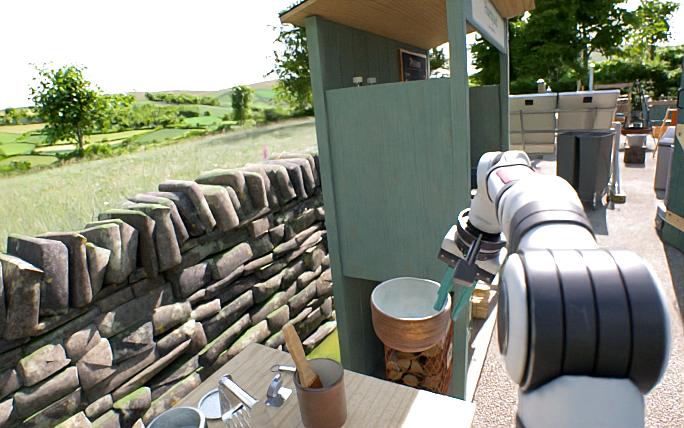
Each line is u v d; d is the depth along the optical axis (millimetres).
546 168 6809
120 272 1282
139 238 1396
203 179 1910
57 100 39500
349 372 904
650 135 10165
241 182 1867
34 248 1094
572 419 147
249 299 1857
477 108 2238
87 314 1214
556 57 17499
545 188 236
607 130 4688
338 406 717
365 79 1587
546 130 5066
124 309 1323
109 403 1250
